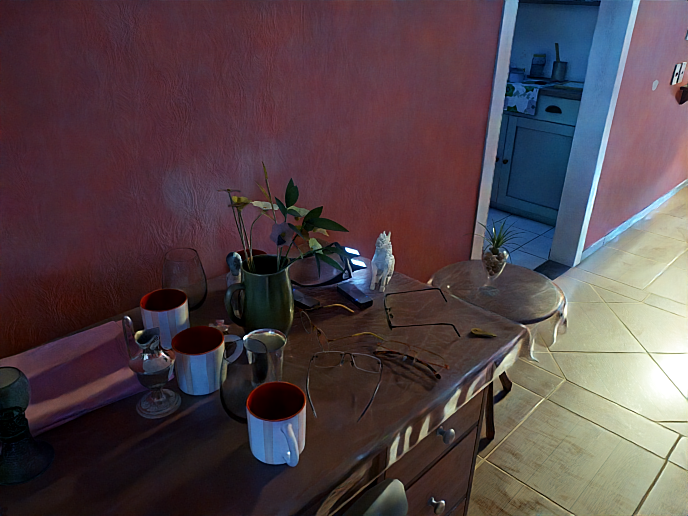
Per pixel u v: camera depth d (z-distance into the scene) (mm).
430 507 1214
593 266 3160
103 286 1133
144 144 1098
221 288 1265
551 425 2007
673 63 3278
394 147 1662
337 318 1162
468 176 2021
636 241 3484
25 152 950
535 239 3481
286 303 1030
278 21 1229
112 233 1110
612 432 1984
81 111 994
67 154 1000
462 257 2186
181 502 746
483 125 1982
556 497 1725
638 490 1755
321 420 891
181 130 1145
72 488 763
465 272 1970
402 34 1528
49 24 914
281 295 1018
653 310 2740
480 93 1902
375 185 1655
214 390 942
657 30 2916
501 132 3665
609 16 2634
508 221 3739
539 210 3642
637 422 2030
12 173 946
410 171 1758
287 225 921
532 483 1772
